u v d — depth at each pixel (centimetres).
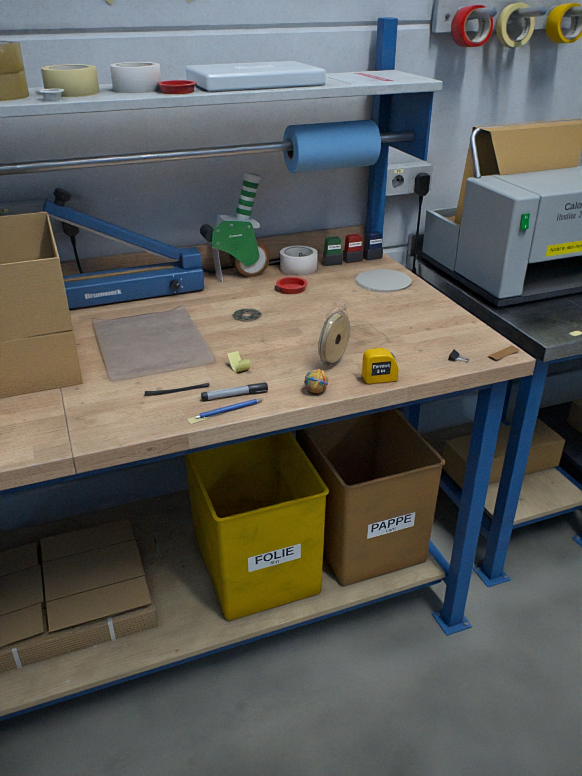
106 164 152.3
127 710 175.6
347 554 181.4
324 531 192.4
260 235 197.2
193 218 187.6
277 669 185.9
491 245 178.9
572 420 252.9
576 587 210.7
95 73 143.2
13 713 160.2
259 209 193.2
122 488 223.4
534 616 201.2
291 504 164.6
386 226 210.8
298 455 182.7
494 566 209.8
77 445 121.7
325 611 181.5
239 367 142.5
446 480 230.4
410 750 166.6
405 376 142.5
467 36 190.4
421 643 193.1
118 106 139.3
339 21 176.1
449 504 243.6
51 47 156.1
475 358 149.2
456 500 223.8
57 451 120.2
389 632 196.3
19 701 158.6
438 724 172.3
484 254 182.5
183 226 187.7
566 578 213.8
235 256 183.1
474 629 197.2
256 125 181.4
